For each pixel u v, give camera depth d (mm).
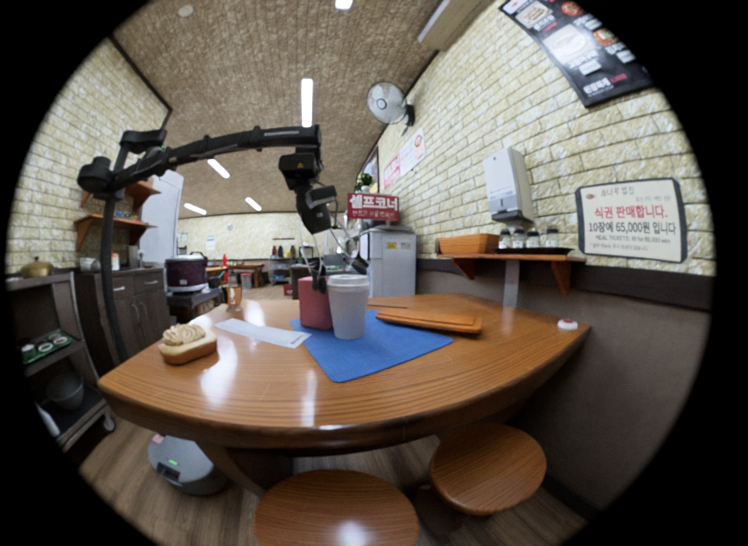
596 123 182
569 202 391
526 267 585
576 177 340
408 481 455
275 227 6379
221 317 505
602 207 272
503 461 222
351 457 611
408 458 589
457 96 779
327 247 3130
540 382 233
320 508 165
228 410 162
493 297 773
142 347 740
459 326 399
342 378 262
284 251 6506
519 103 441
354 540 90
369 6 387
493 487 160
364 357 329
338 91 1343
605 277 278
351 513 158
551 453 267
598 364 259
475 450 287
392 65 987
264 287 5548
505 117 542
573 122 264
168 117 940
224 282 3349
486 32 327
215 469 319
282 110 1545
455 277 1052
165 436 342
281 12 360
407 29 578
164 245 1441
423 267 1368
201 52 464
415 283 1529
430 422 182
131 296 716
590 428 182
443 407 188
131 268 782
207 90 923
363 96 1428
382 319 508
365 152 2662
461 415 191
